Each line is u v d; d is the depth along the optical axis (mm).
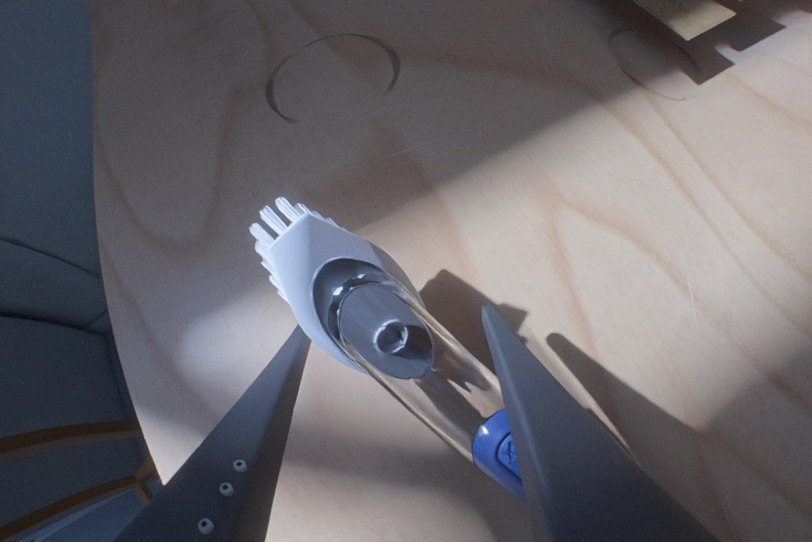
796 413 135
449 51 227
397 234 187
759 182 177
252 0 278
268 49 246
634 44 222
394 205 193
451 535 138
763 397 139
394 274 121
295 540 142
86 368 958
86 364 967
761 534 122
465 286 176
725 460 132
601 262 173
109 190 221
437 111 210
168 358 177
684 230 173
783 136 186
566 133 198
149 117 240
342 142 209
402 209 191
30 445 420
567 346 162
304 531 143
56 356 859
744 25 222
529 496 69
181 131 229
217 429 86
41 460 689
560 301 169
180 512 60
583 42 224
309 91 225
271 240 119
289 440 159
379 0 254
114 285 195
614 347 159
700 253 167
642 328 159
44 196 607
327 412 163
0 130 476
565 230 180
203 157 217
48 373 807
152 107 244
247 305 183
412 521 142
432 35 233
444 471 149
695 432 138
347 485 151
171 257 196
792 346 145
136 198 215
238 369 172
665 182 183
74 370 902
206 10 285
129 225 208
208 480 69
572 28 230
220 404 167
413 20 241
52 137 528
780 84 200
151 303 188
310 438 159
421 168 198
